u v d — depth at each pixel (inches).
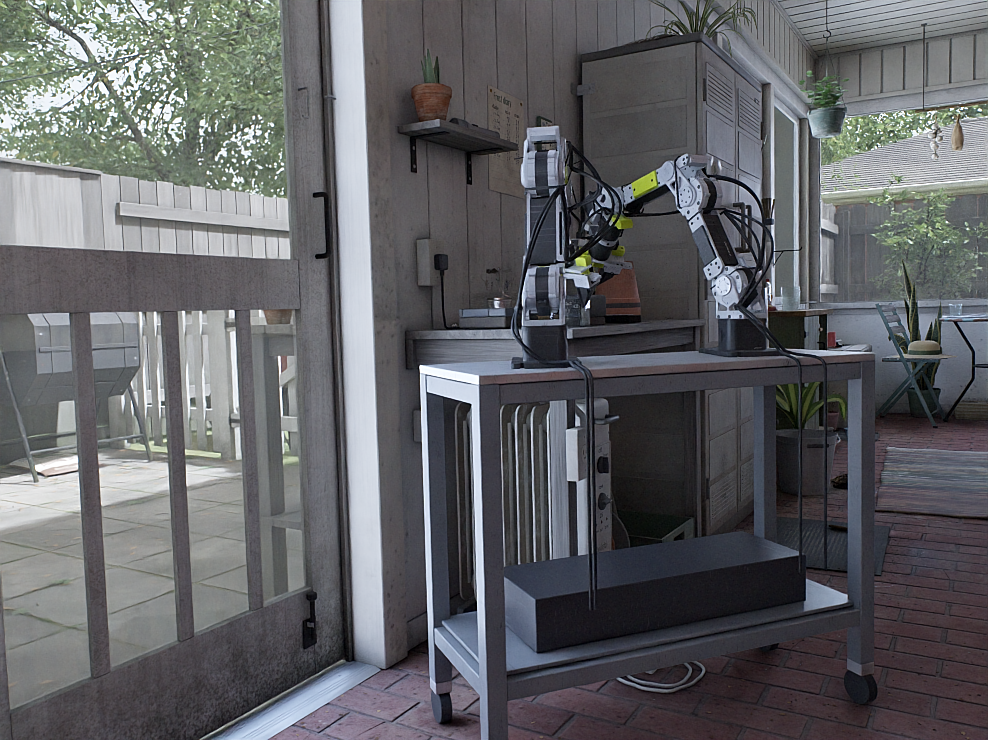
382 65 76.53
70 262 55.69
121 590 102.75
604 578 63.94
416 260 83.07
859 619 68.15
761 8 192.09
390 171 77.74
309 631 75.48
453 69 88.32
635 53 109.78
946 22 220.94
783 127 238.36
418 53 82.94
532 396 56.09
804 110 245.80
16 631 53.57
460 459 85.28
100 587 57.93
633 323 88.47
